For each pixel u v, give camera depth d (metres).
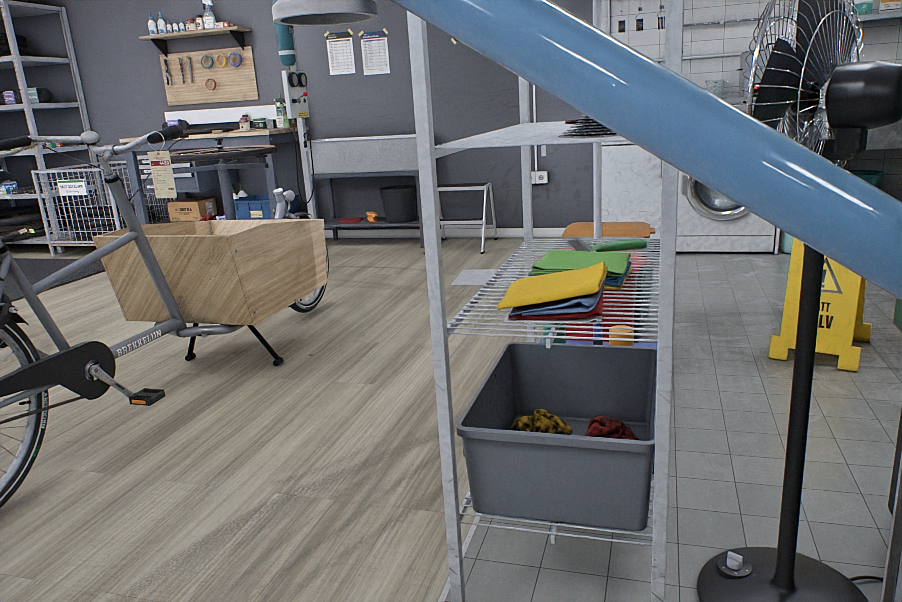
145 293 2.664
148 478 2.053
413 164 4.902
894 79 1.017
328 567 1.603
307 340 3.190
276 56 5.341
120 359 3.096
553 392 1.755
